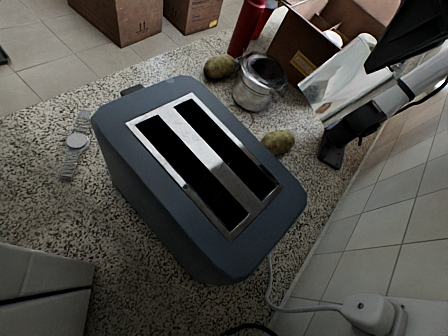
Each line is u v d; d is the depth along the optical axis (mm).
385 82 278
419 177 369
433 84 439
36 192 359
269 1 675
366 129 512
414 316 200
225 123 292
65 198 368
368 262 310
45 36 1600
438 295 207
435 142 413
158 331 327
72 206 365
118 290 335
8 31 1529
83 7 1698
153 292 346
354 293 287
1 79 1365
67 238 344
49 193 364
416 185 359
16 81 1388
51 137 404
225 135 287
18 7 1642
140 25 1749
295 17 568
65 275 213
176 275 366
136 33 1772
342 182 570
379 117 478
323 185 546
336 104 315
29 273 150
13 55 1460
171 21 2061
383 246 311
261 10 538
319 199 523
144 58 1789
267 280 406
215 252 217
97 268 339
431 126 474
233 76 625
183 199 230
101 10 1594
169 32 2018
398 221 327
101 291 328
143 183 227
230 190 250
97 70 1604
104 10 1575
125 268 349
